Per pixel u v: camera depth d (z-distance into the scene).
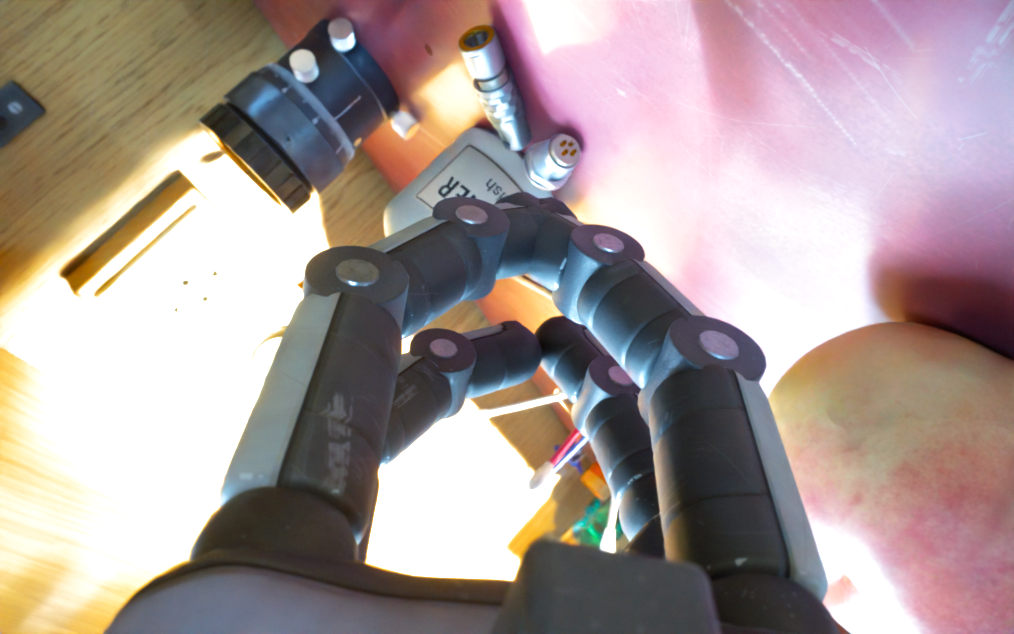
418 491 0.763
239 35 0.447
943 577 0.141
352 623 0.063
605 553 0.051
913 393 0.153
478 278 0.137
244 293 0.489
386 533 0.761
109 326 0.477
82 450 0.410
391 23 0.302
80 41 0.396
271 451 0.083
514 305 0.558
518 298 0.528
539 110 0.261
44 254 0.432
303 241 0.540
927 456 0.145
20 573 0.274
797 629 0.078
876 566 0.149
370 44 0.342
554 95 0.244
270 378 0.095
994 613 0.139
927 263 0.170
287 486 0.081
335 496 0.082
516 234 0.144
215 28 0.436
